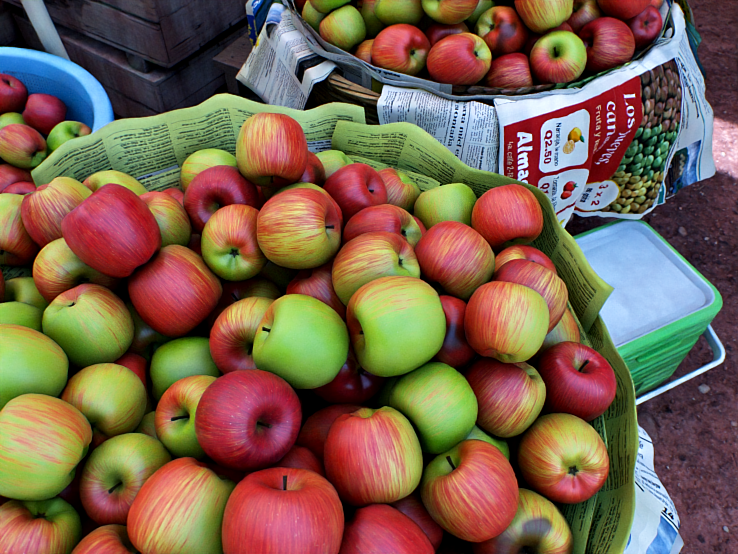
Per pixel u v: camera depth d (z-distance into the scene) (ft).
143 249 1.810
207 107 2.620
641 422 3.894
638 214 3.661
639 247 3.753
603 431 1.895
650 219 5.036
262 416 1.517
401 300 1.599
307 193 1.854
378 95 3.020
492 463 1.542
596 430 1.929
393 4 2.951
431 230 1.942
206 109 2.622
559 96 2.880
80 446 1.486
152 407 1.931
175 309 1.887
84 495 1.555
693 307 3.467
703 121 3.468
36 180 2.362
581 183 3.169
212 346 1.810
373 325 1.581
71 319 1.760
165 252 1.926
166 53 4.790
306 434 1.785
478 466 1.529
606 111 2.957
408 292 1.617
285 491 1.329
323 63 3.153
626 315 3.437
